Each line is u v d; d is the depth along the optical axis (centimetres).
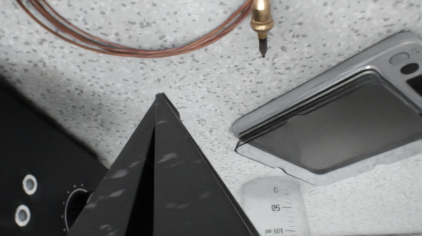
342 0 17.7
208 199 7.2
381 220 46.7
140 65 21.5
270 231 31.7
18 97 23.9
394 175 35.0
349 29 19.3
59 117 25.9
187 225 6.9
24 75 22.1
